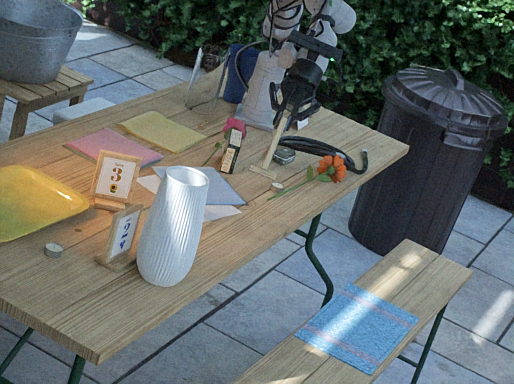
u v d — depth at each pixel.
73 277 2.310
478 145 4.344
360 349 2.949
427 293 3.367
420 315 3.226
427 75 4.487
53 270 2.313
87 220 2.551
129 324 2.210
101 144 2.931
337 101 5.653
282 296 4.065
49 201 2.576
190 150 3.087
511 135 5.404
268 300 4.009
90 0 6.208
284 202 2.950
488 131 4.341
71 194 2.608
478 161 4.469
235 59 3.416
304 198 3.011
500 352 4.149
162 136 3.109
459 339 4.150
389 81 4.551
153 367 3.431
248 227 2.754
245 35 5.809
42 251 2.370
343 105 5.762
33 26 4.023
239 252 2.620
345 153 3.365
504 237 5.162
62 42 4.141
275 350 2.834
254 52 3.523
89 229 2.515
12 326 3.417
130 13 6.087
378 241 4.593
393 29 5.543
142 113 3.233
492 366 4.035
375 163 3.401
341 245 4.591
